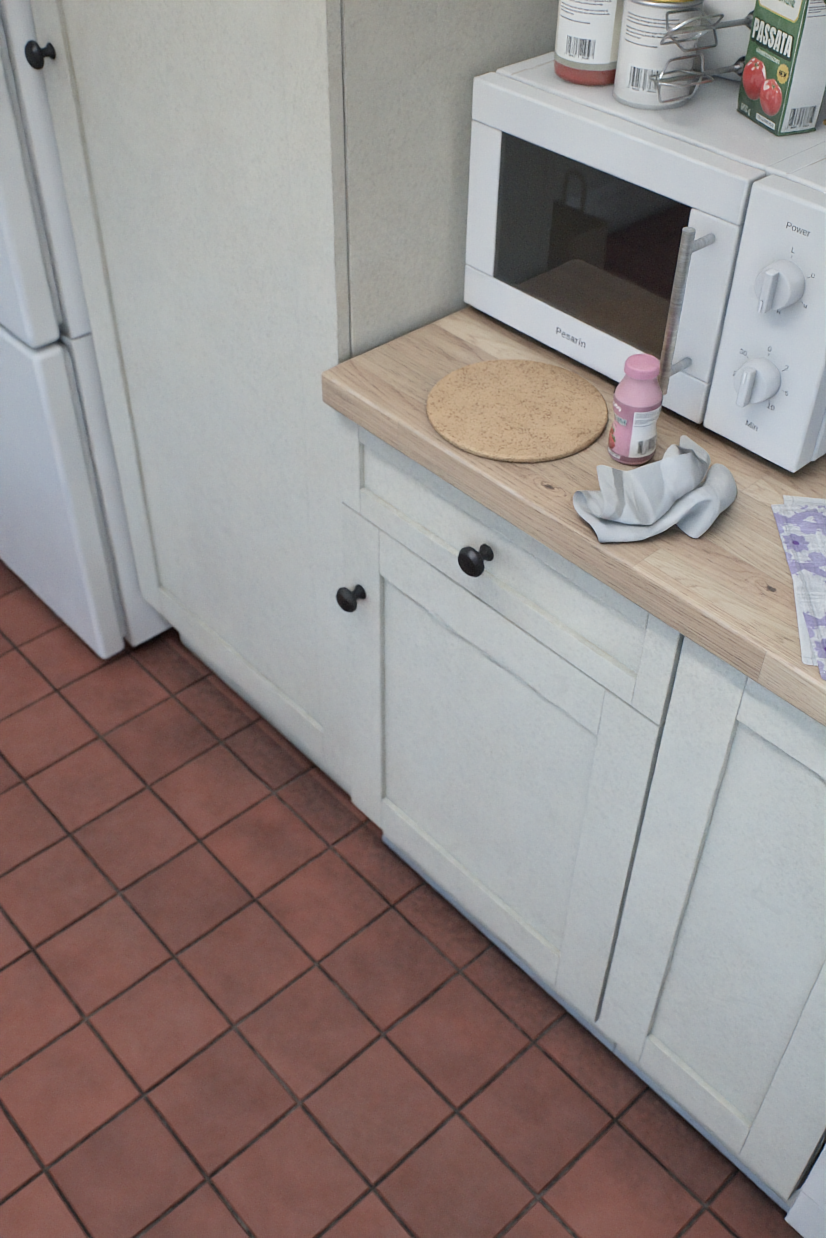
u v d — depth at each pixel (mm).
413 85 1225
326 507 1527
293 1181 1572
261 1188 1565
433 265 1381
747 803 1154
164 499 1923
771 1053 1314
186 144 1405
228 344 1543
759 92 1131
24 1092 1657
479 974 1797
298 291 1353
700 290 1148
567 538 1132
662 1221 1539
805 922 1169
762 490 1169
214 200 1414
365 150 1225
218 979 1788
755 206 1062
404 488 1354
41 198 1676
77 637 2328
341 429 1382
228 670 2027
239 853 1956
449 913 1875
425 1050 1708
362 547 1468
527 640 1294
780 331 1101
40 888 1903
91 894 1895
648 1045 1494
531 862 1523
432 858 1717
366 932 1849
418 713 1569
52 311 1774
